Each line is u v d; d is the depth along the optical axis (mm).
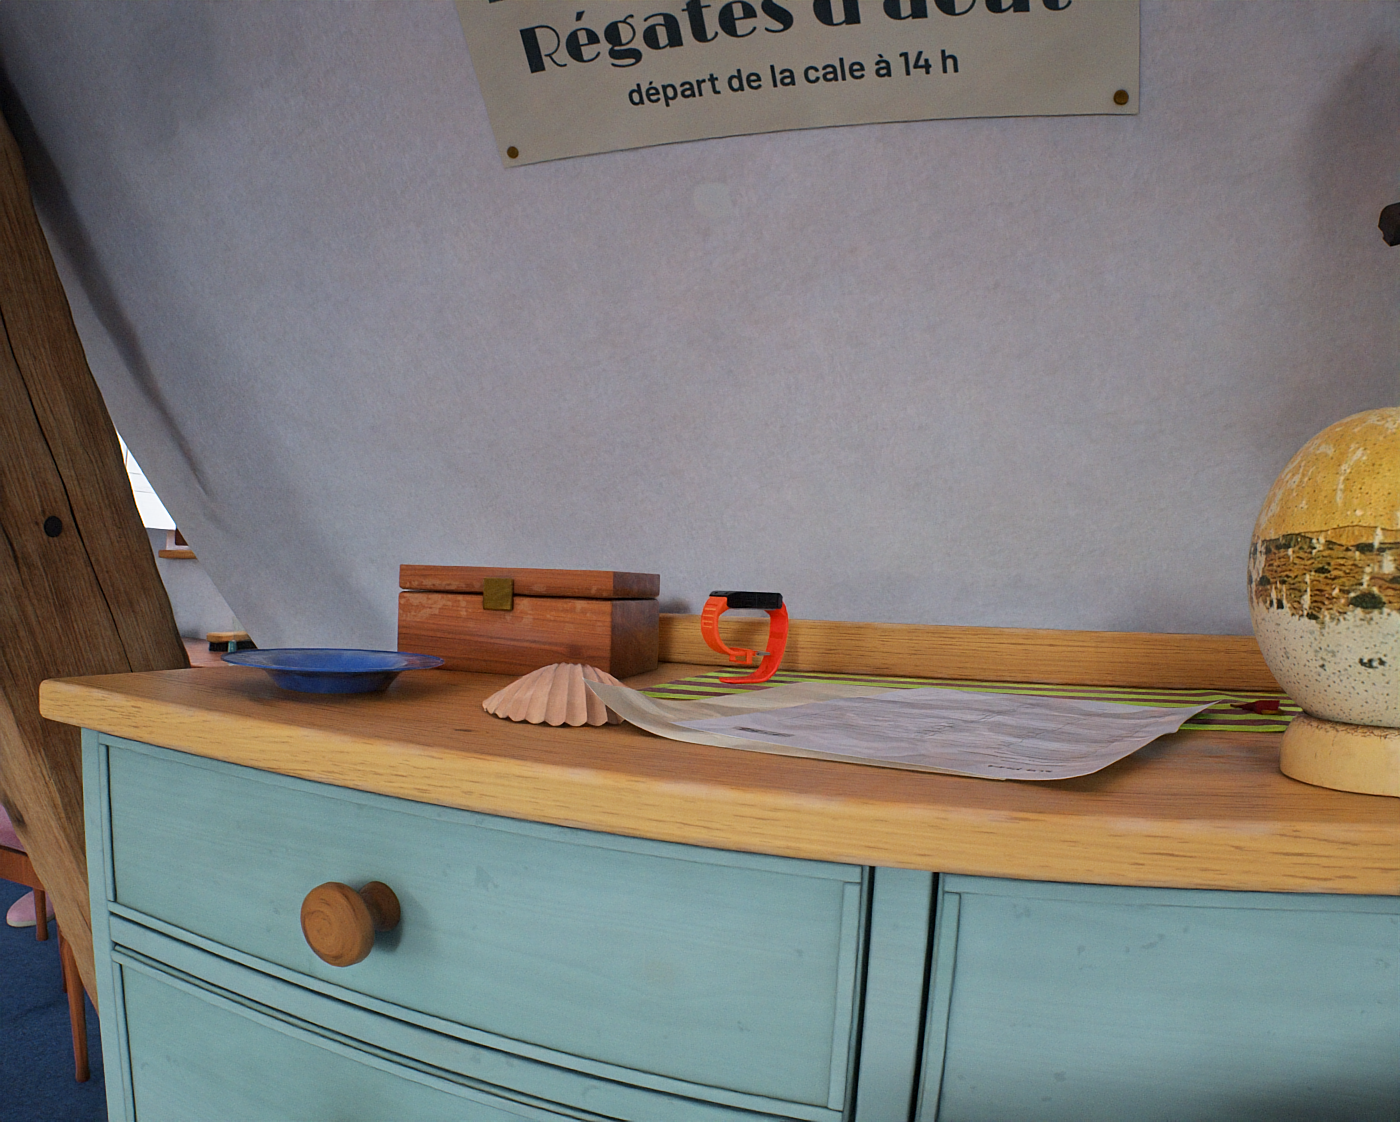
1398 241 341
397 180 654
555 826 365
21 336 686
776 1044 334
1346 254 500
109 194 725
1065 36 469
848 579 816
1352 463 298
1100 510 692
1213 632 741
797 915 333
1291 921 274
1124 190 522
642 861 355
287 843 418
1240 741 424
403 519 924
